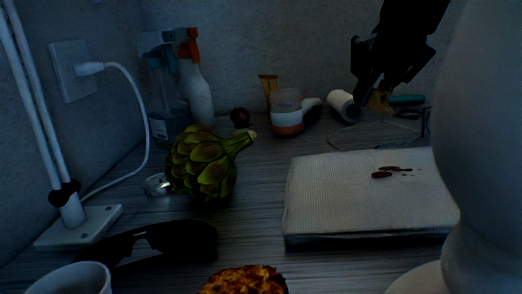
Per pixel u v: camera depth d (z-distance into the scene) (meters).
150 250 0.349
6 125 0.376
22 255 0.361
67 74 0.480
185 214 0.409
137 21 0.746
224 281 0.269
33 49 0.427
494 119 0.117
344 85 0.806
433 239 0.317
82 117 0.523
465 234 0.165
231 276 0.274
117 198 0.468
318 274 0.292
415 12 0.403
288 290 0.278
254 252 0.328
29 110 0.335
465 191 0.138
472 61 0.126
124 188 0.496
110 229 0.395
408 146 0.528
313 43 0.777
